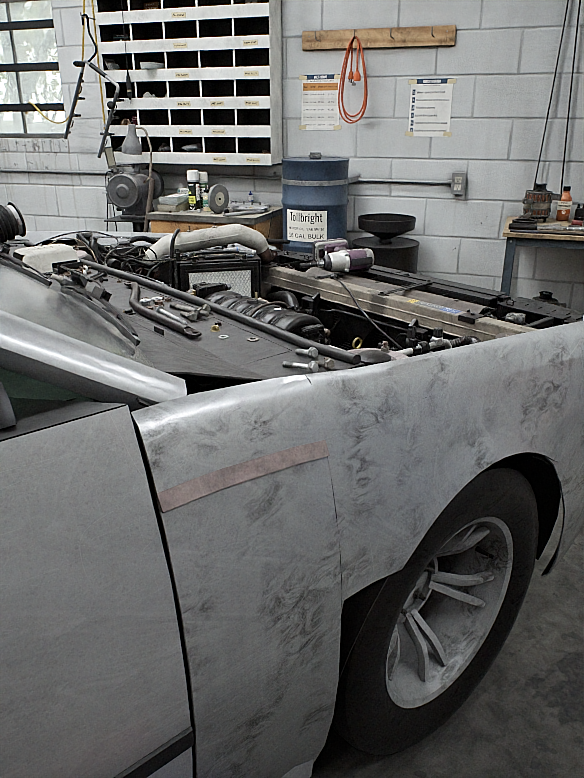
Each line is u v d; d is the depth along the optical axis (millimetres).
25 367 722
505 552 1470
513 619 1548
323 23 3449
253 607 868
